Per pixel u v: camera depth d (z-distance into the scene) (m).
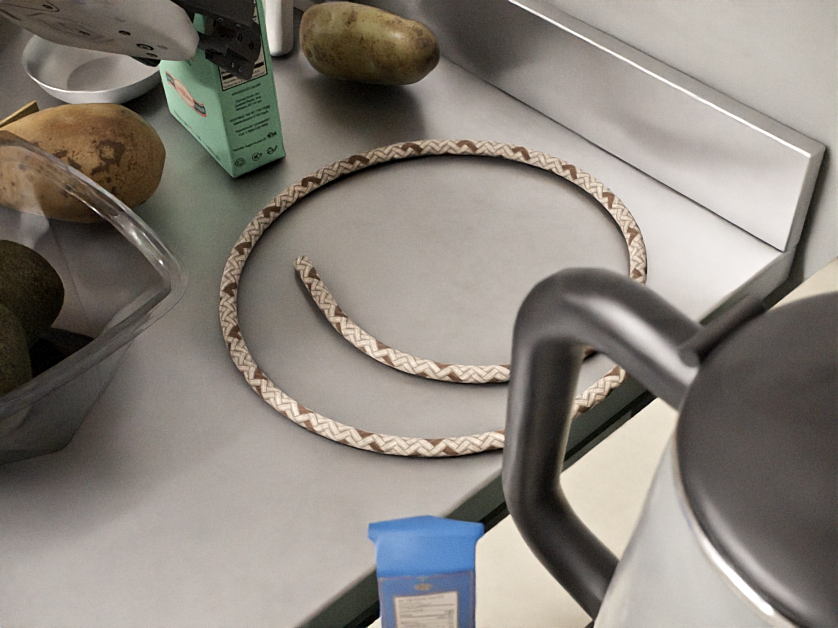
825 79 0.609
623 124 0.713
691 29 0.656
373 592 0.555
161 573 0.543
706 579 0.276
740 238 0.684
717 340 0.306
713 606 0.277
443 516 0.562
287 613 0.528
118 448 0.591
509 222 0.697
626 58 0.683
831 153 0.632
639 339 0.326
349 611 0.549
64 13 0.547
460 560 0.390
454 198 0.713
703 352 0.303
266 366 0.626
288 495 0.570
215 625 0.524
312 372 0.622
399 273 0.671
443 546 0.391
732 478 0.273
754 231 0.682
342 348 0.633
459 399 0.608
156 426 0.600
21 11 0.562
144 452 0.589
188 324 0.647
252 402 0.609
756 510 0.266
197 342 0.638
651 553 0.305
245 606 0.530
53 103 0.784
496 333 0.638
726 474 0.274
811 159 0.623
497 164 0.733
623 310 0.329
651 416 0.572
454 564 0.390
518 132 0.754
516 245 0.684
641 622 0.316
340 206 0.710
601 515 0.534
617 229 0.691
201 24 0.647
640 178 0.721
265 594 0.534
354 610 0.552
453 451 0.577
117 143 0.659
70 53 0.807
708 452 0.279
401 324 0.644
